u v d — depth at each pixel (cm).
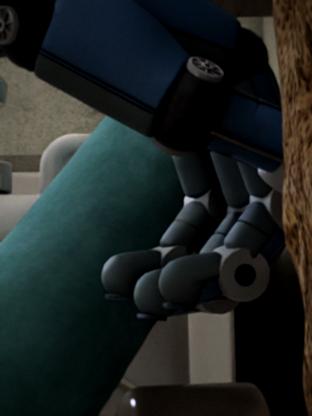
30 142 221.2
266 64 56.4
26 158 220.9
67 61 52.0
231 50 55.0
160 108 51.9
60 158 92.6
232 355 162.1
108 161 74.3
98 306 65.7
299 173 27.5
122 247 69.0
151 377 86.3
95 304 65.6
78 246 67.6
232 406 71.7
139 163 74.4
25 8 52.1
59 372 61.7
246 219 56.7
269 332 219.1
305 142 27.4
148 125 52.3
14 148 221.0
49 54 52.1
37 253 66.8
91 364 63.9
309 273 27.3
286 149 28.7
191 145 52.4
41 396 60.3
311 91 27.5
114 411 85.5
